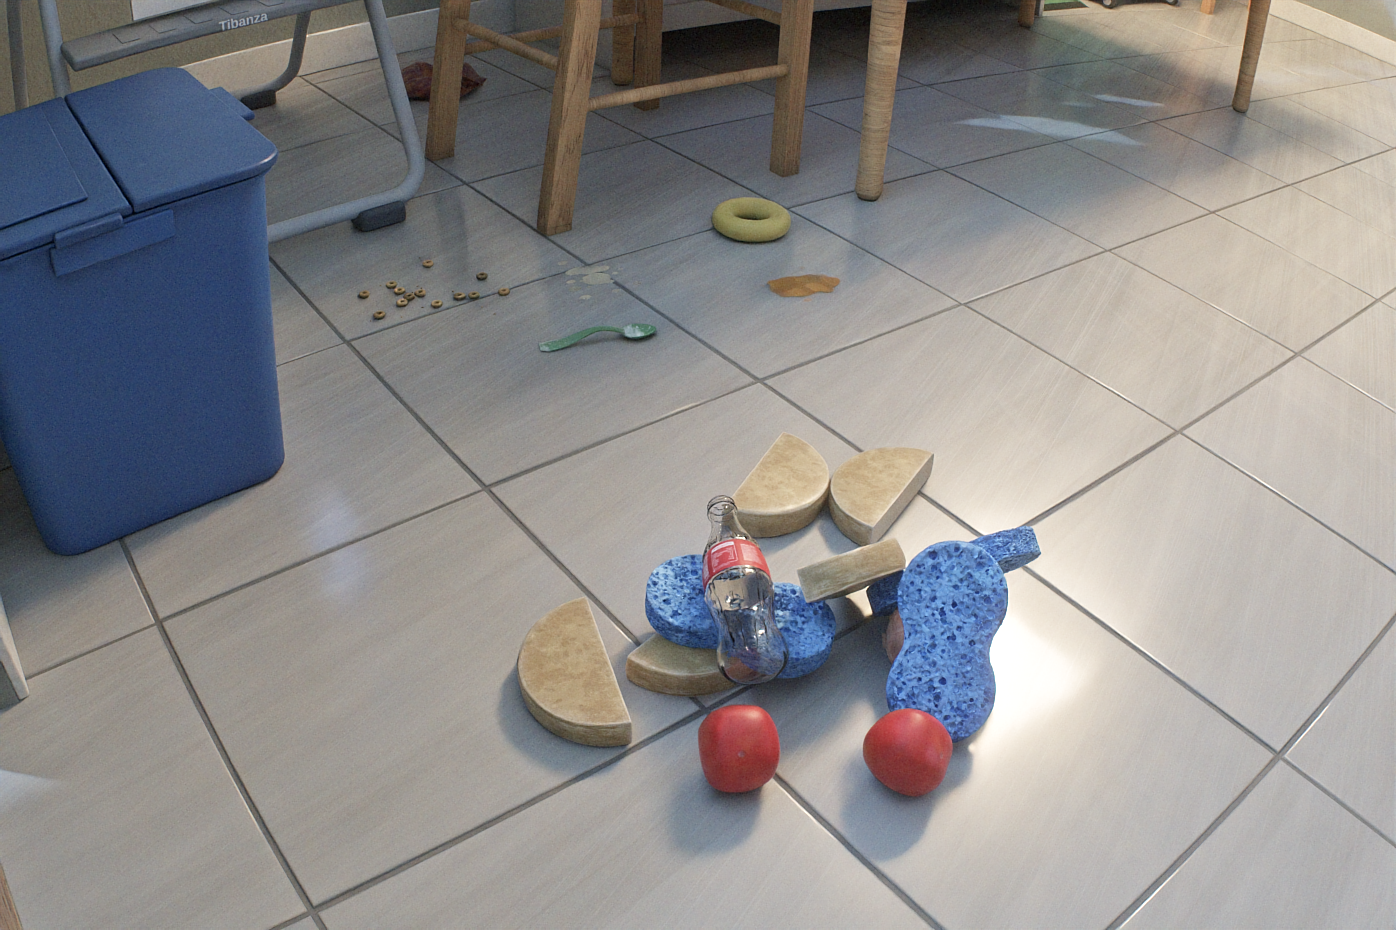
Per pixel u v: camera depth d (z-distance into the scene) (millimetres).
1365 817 789
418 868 740
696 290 1413
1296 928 709
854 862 766
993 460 1157
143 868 709
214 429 995
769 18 1626
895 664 845
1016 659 931
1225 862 761
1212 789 819
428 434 1145
